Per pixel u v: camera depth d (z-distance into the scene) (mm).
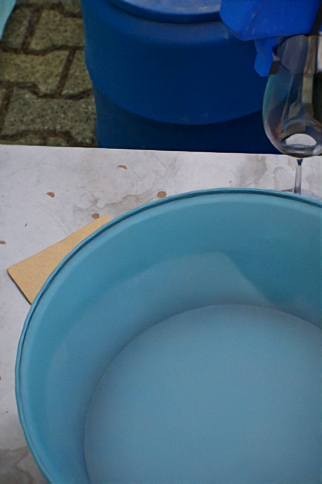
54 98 2472
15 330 1102
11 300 1126
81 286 965
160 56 1714
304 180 1207
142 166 1234
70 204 1204
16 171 1240
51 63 2543
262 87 1802
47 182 1227
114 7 1718
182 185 1213
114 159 1244
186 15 1660
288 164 1224
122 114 1873
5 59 2560
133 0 1684
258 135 1884
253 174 1217
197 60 1710
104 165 1239
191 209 989
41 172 1237
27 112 2445
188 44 1688
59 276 942
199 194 989
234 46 1701
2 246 1172
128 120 1872
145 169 1231
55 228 1184
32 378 890
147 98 1799
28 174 1236
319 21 969
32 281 1135
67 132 2403
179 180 1218
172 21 1673
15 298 1127
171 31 1685
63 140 2385
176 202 988
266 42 968
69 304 957
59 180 1228
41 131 2409
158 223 989
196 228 1004
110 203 1202
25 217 1196
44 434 875
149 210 983
